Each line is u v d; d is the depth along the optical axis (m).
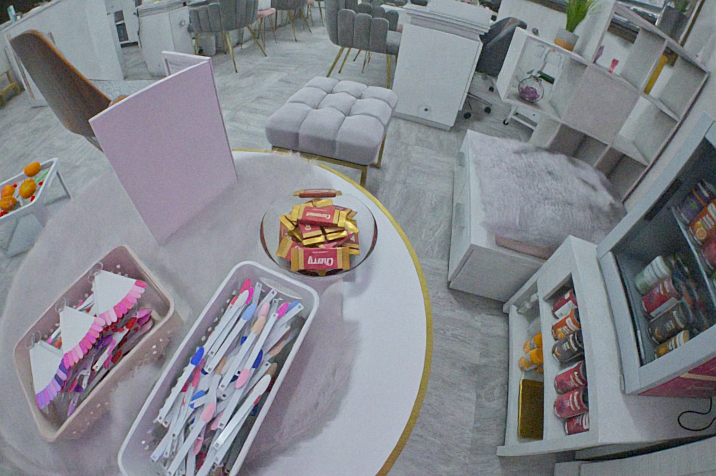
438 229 1.325
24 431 0.225
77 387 0.280
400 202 1.408
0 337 0.296
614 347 0.534
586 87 0.881
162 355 0.382
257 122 1.760
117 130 0.323
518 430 0.726
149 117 0.361
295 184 0.637
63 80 0.424
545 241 0.874
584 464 0.606
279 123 0.960
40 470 0.201
